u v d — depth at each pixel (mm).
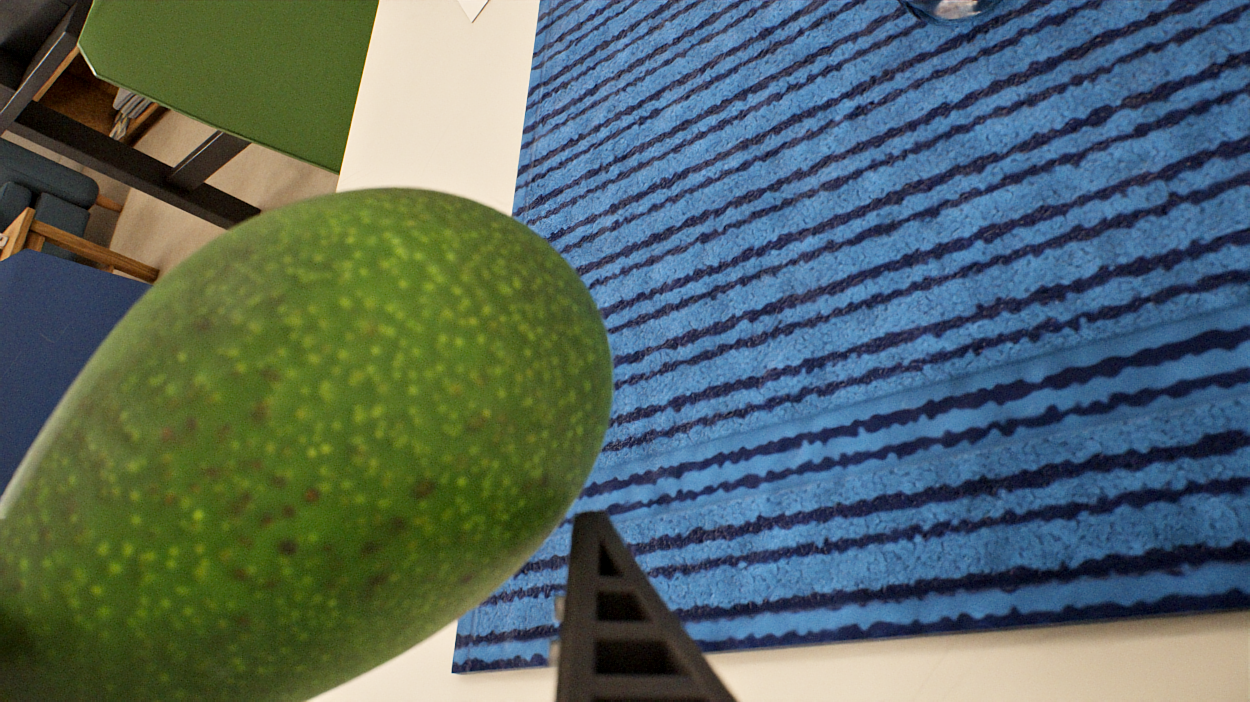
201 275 129
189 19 936
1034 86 251
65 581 119
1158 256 213
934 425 236
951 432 232
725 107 334
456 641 331
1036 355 224
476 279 131
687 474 286
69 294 807
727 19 352
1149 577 192
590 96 397
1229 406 193
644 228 341
